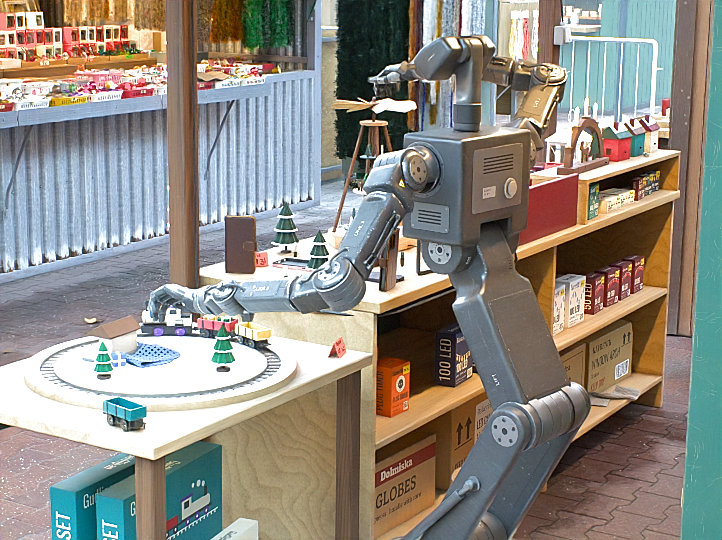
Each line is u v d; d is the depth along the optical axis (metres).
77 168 7.965
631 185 5.144
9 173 7.526
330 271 2.921
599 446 5.121
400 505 4.034
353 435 3.470
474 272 3.225
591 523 4.412
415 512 4.109
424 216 3.187
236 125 9.213
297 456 3.778
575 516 4.466
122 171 8.297
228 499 3.931
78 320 6.820
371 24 10.444
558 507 4.538
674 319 6.631
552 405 3.195
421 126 10.237
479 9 9.900
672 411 5.534
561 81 3.621
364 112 10.469
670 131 6.485
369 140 4.257
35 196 7.710
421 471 4.109
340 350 3.437
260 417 3.821
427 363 4.404
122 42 9.465
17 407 3.014
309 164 9.988
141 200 8.496
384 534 3.974
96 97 7.659
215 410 3.010
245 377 3.191
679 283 6.590
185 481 3.382
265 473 3.846
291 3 9.747
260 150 9.443
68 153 7.906
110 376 3.170
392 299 3.605
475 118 3.217
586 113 4.805
